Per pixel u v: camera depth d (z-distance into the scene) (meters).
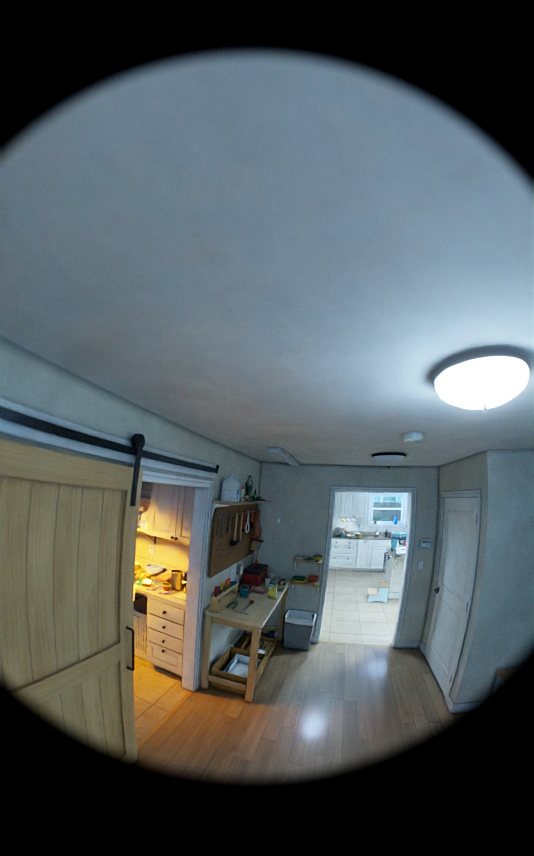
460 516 2.298
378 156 0.226
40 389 0.908
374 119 0.182
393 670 2.132
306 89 0.165
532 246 0.260
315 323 0.612
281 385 1.014
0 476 0.702
